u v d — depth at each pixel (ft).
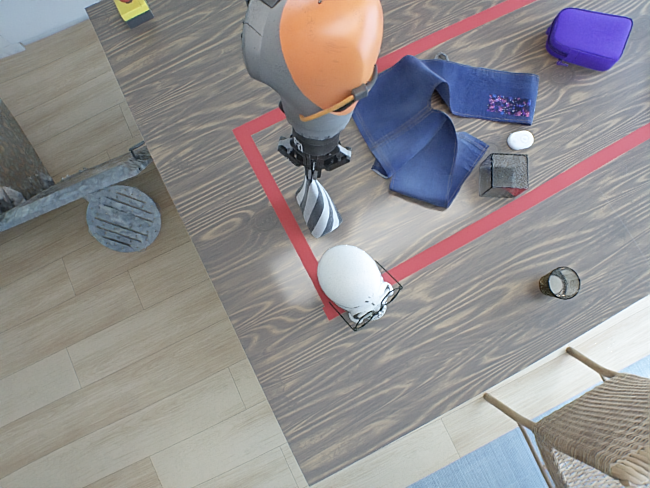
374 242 3.140
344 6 1.382
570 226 3.118
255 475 5.644
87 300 6.068
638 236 3.091
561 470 4.147
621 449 2.934
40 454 5.756
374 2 1.442
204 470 5.670
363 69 1.494
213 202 3.223
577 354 5.507
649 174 3.161
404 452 5.636
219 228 3.190
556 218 3.130
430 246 3.124
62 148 6.441
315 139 2.014
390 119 3.228
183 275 6.085
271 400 2.989
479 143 3.212
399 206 3.177
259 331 3.064
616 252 3.078
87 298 6.073
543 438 4.296
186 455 5.706
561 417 4.340
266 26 1.500
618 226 3.107
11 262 6.188
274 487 5.613
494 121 3.258
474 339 3.013
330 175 3.230
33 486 5.698
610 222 3.113
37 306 6.075
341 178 3.224
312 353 3.030
